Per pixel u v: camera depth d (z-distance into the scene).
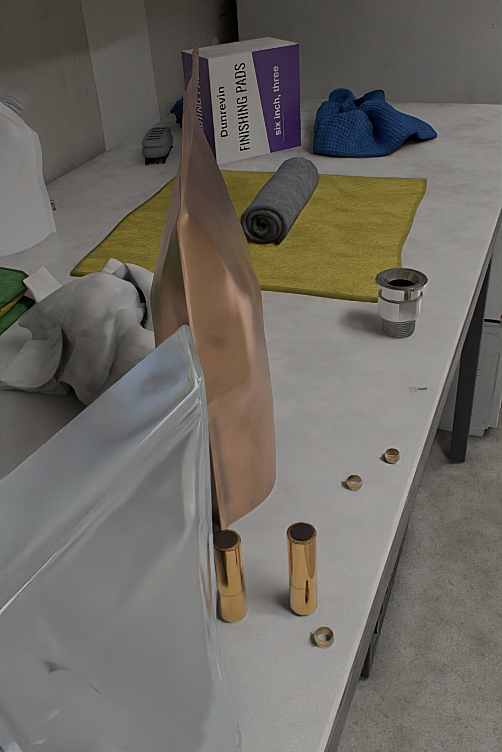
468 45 1.498
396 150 1.256
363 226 0.975
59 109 1.223
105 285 0.677
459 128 1.343
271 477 0.553
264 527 0.529
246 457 0.508
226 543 0.427
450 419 1.984
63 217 1.083
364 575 0.487
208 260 0.394
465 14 1.470
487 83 1.522
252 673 0.431
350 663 0.434
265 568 0.497
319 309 0.798
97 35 1.285
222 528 0.507
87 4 1.246
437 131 1.335
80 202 1.133
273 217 0.915
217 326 0.424
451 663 1.411
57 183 1.218
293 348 0.734
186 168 0.374
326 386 0.674
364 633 0.453
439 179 1.121
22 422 0.656
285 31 1.622
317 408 0.647
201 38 1.639
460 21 1.480
